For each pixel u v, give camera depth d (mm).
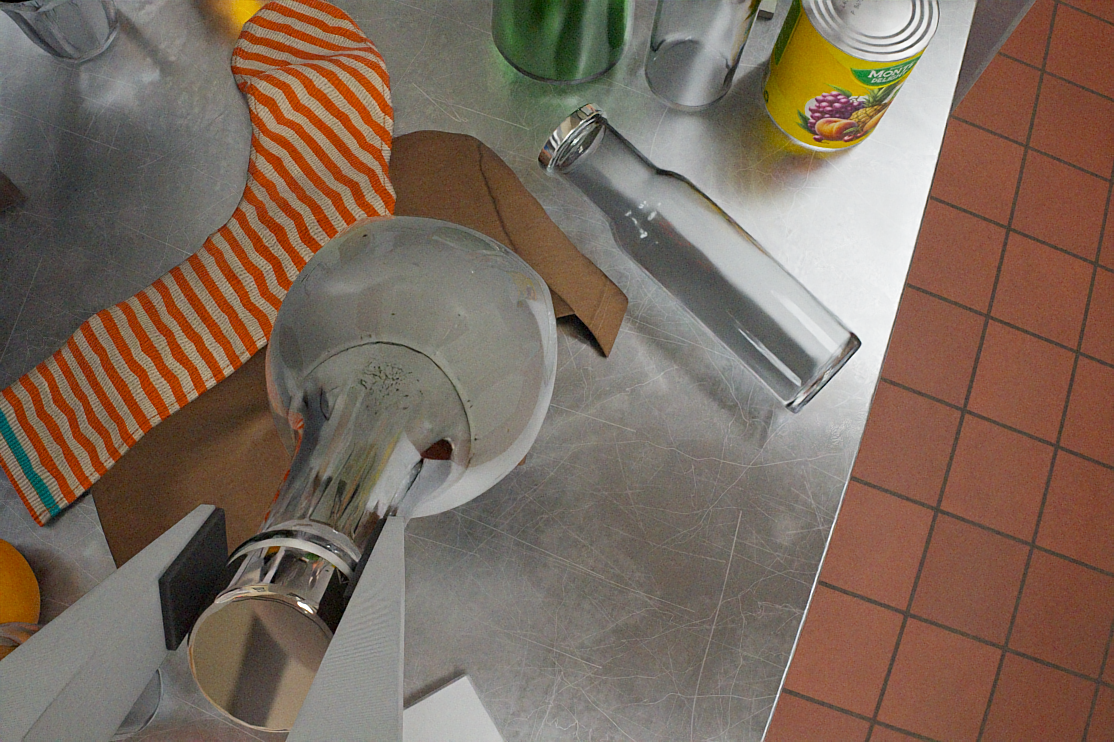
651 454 585
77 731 154
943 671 1431
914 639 1442
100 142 625
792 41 577
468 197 603
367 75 614
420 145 617
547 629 558
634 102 642
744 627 561
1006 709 1418
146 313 583
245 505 547
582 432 587
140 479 559
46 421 569
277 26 641
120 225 611
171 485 548
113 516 563
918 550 1476
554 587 564
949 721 1412
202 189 619
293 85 598
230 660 190
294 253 591
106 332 575
